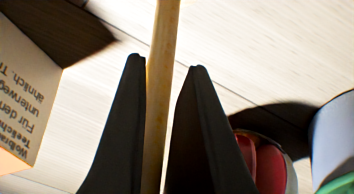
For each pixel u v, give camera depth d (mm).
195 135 71
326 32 168
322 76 187
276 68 185
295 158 242
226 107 209
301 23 165
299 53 177
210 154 65
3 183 289
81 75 197
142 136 64
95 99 211
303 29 167
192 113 74
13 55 169
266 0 157
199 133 69
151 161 84
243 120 217
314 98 199
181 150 78
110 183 56
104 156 59
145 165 83
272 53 178
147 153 85
